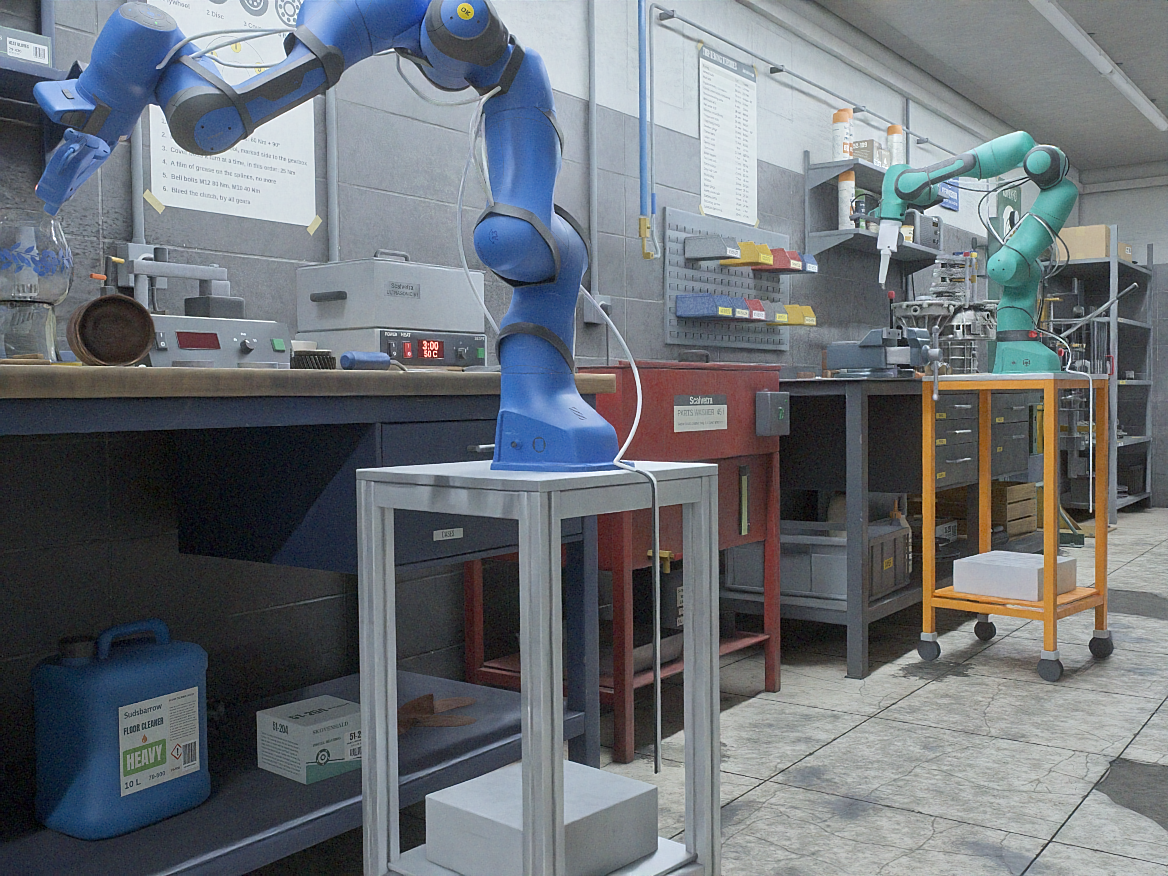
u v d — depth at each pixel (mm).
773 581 3233
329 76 1600
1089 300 8466
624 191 3643
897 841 2163
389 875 1705
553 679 1478
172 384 1529
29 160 2087
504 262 1605
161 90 1553
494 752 2124
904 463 3840
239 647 2471
